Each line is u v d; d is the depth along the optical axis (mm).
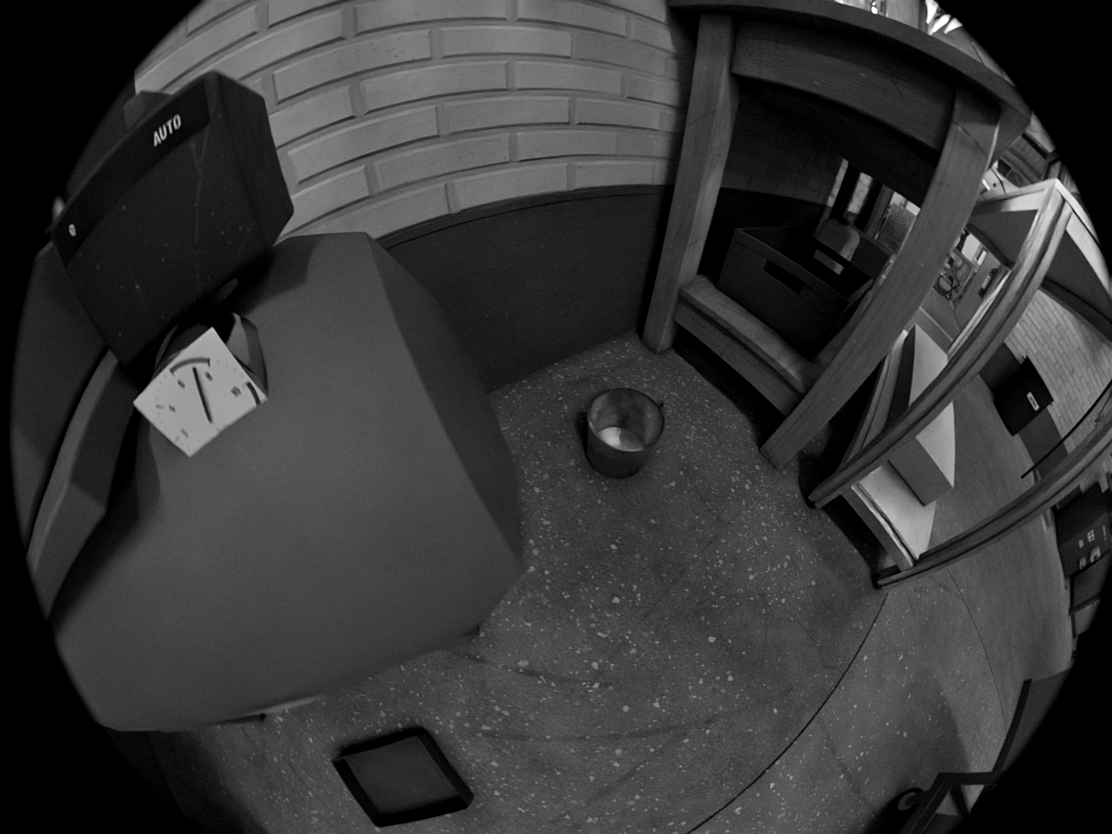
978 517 504
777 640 437
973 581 375
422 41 167
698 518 594
